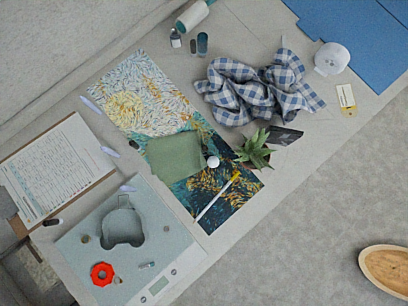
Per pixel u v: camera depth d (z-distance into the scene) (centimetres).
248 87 73.7
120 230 71.7
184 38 84.0
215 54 83.1
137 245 68.6
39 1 54.8
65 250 70.8
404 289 152.8
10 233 138.2
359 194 165.1
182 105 80.1
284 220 162.4
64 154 77.3
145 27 81.2
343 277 157.0
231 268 157.7
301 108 73.6
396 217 162.8
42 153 77.3
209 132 78.7
